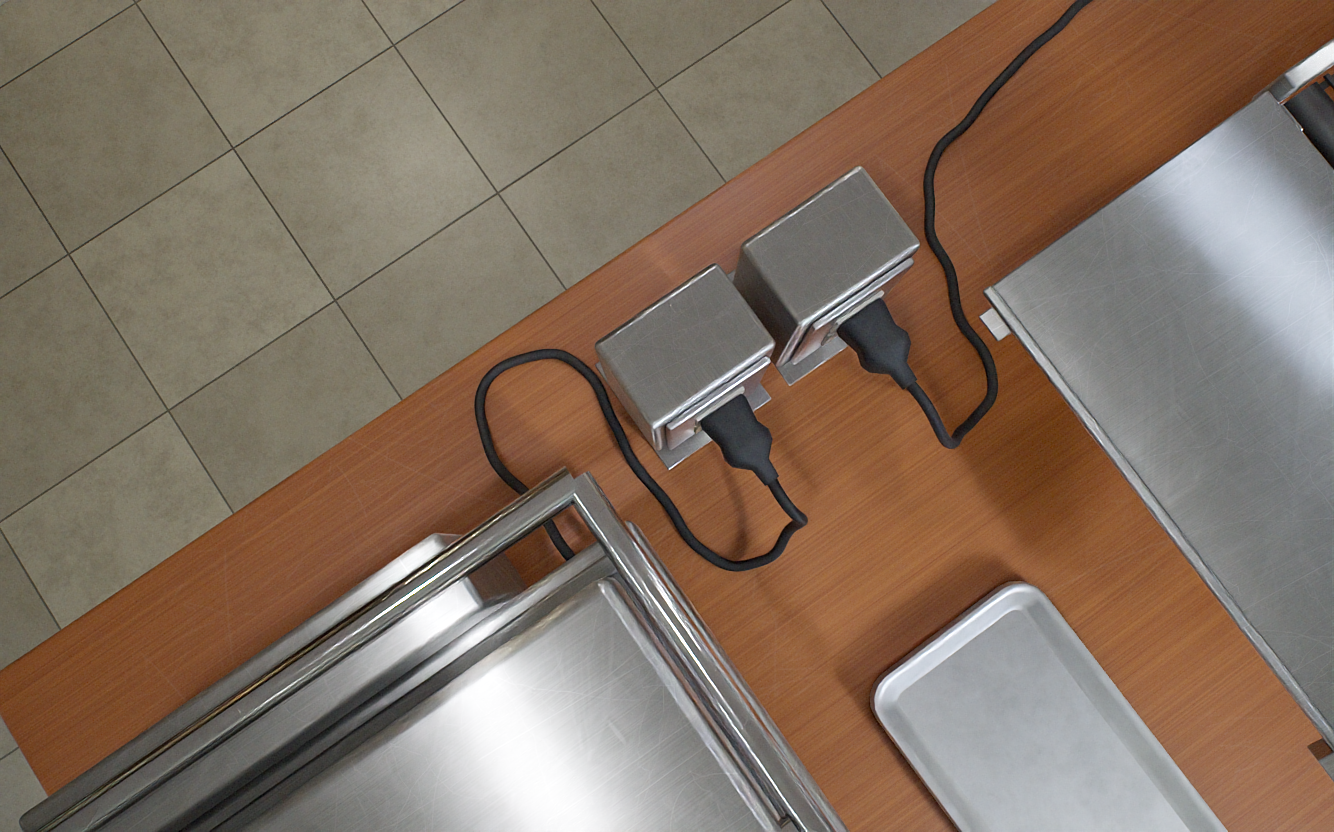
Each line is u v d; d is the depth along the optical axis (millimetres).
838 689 691
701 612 699
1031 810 672
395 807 483
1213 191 565
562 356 717
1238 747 684
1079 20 755
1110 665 692
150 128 1696
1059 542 703
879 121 746
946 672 684
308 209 1675
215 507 1610
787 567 702
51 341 1648
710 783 483
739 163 1681
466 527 708
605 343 587
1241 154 560
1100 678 672
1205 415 573
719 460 713
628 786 483
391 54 1711
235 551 706
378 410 1629
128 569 1597
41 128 1697
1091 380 588
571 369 722
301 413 1629
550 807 482
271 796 576
